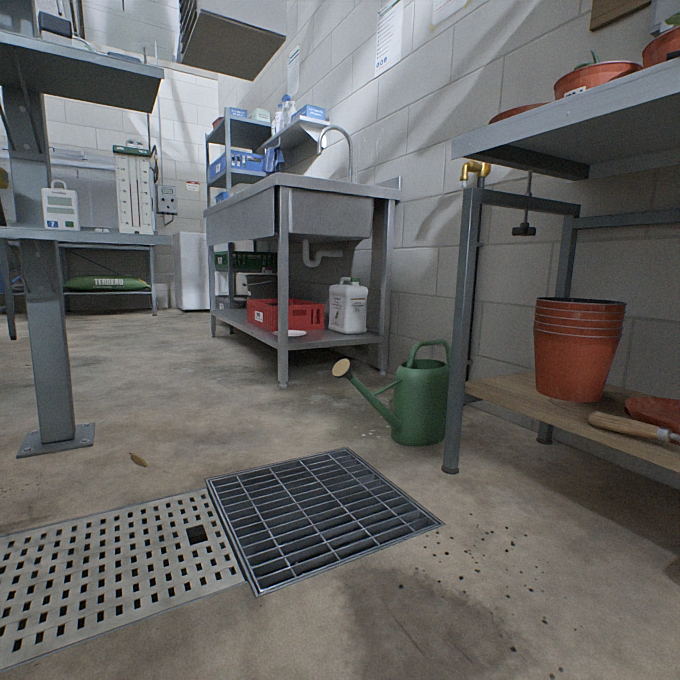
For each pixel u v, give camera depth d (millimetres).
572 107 718
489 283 1486
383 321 1980
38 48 782
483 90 1454
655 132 863
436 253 1717
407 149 1837
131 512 877
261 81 3410
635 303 1075
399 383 1224
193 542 931
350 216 1828
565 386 934
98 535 799
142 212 998
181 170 4612
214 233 2604
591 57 1131
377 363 2161
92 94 1028
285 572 724
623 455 1125
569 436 1257
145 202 997
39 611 623
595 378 914
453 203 1615
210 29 1015
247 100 3762
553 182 1250
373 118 2050
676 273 993
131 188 978
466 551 777
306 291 2892
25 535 793
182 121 4535
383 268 1952
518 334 1393
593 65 922
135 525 832
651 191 1027
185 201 4686
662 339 1027
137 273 4567
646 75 618
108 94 1025
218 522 848
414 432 1222
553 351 935
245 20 990
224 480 1028
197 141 4643
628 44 1050
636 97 631
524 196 1034
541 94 1265
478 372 1559
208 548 913
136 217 993
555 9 1210
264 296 2499
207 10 947
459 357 1015
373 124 2053
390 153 1947
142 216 999
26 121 1022
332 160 2443
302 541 804
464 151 938
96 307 4426
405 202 1873
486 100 1446
